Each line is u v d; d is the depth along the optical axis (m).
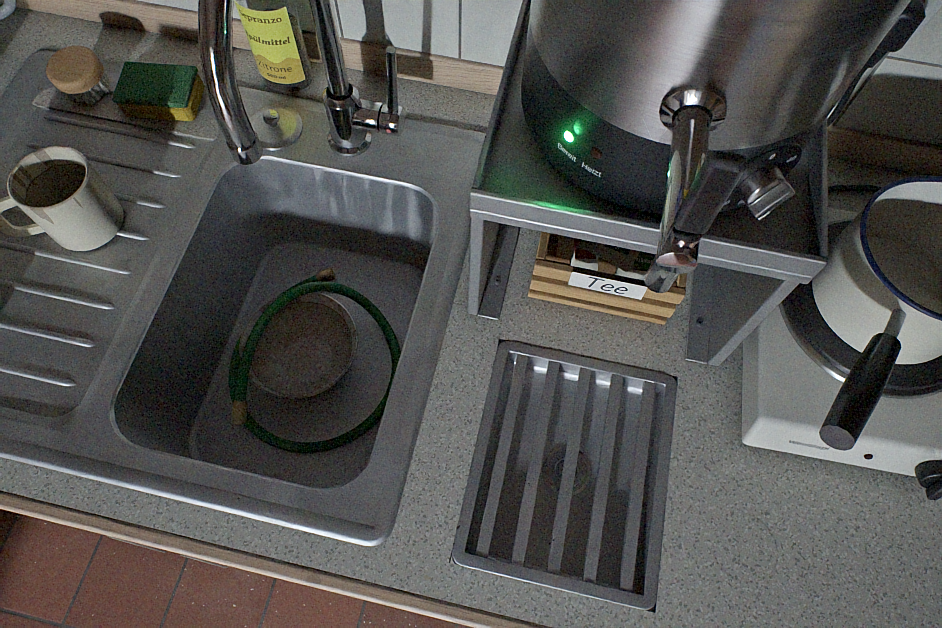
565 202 0.537
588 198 0.539
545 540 0.654
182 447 0.809
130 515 0.631
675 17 0.363
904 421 0.620
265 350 0.862
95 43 0.888
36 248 0.756
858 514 0.642
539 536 0.655
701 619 0.600
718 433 0.674
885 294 0.565
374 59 0.850
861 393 0.489
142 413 0.728
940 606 0.608
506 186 0.543
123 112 0.826
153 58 0.878
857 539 0.632
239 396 0.800
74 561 1.453
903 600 0.609
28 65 0.864
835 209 0.721
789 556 0.624
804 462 0.662
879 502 0.647
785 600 0.608
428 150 0.818
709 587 0.612
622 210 0.535
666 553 0.624
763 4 0.341
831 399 0.628
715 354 0.683
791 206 0.539
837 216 0.716
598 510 0.640
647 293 0.667
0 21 0.903
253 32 0.772
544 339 0.715
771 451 0.667
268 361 0.860
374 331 0.901
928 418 0.621
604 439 0.670
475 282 0.657
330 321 0.878
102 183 0.728
